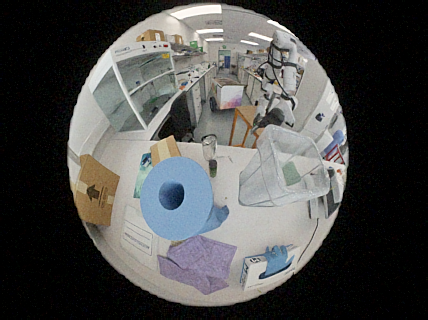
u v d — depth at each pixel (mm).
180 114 823
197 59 2770
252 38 1894
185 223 124
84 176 130
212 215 186
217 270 150
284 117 260
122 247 163
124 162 439
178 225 121
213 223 192
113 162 445
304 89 626
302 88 661
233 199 316
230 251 206
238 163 399
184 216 130
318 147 885
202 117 2120
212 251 210
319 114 511
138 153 471
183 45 1030
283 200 280
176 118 789
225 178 366
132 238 206
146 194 150
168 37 627
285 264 88
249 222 261
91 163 182
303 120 805
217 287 112
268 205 280
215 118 2067
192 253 191
